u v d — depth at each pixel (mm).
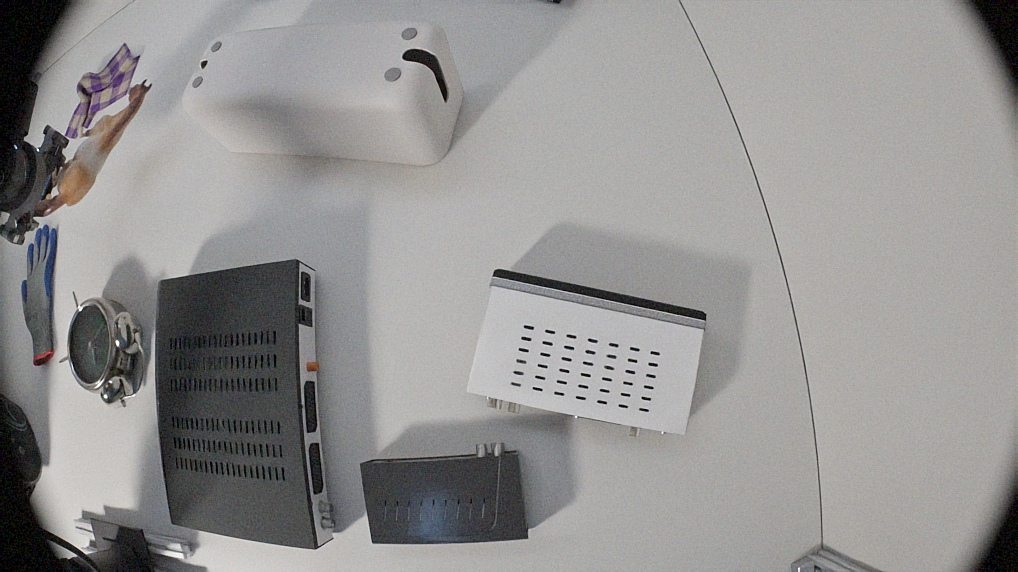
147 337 441
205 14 551
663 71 477
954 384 199
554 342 382
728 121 462
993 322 162
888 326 271
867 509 293
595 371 375
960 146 169
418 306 434
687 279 428
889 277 264
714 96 469
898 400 261
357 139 423
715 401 404
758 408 400
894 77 210
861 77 243
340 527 393
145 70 538
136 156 498
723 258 431
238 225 462
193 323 391
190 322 391
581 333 382
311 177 468
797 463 386
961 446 187
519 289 391
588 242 440
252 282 396
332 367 425
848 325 325
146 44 555
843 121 281
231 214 466
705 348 414
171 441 367
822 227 344
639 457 397
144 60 545
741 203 442
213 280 399
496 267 438
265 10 536
